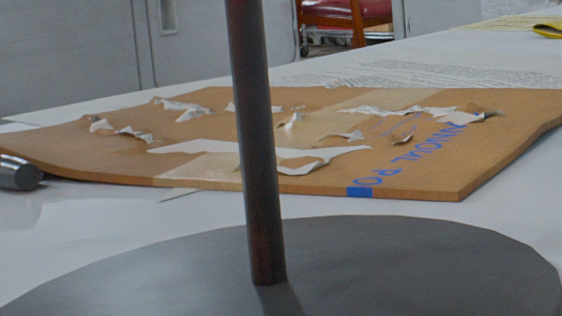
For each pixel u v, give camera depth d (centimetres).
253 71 27.6
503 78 66.6
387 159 45.3
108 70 306.3
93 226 39.1
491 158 44.4
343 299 27.2
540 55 77.7
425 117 53.3
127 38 311.6
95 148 50.5
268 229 28.2
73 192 44.4
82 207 41.9
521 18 102.9
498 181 42.3
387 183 41.3
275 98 62.7
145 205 41.7
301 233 34.1
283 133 51.6
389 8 523.1
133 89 313.8
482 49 82.9
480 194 40.5
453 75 69.7
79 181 46.4
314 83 68.0
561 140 49.1
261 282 28.3
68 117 62.3
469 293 28.0
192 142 48.7
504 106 55.7
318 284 28.2
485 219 37.2
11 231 39.1
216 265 30.5
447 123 50.4
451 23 403.3
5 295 32.1
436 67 73.4
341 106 57.2
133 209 41.2
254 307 26.8
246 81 27.5
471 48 83.9
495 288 28.5
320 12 524.3
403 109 55.0
